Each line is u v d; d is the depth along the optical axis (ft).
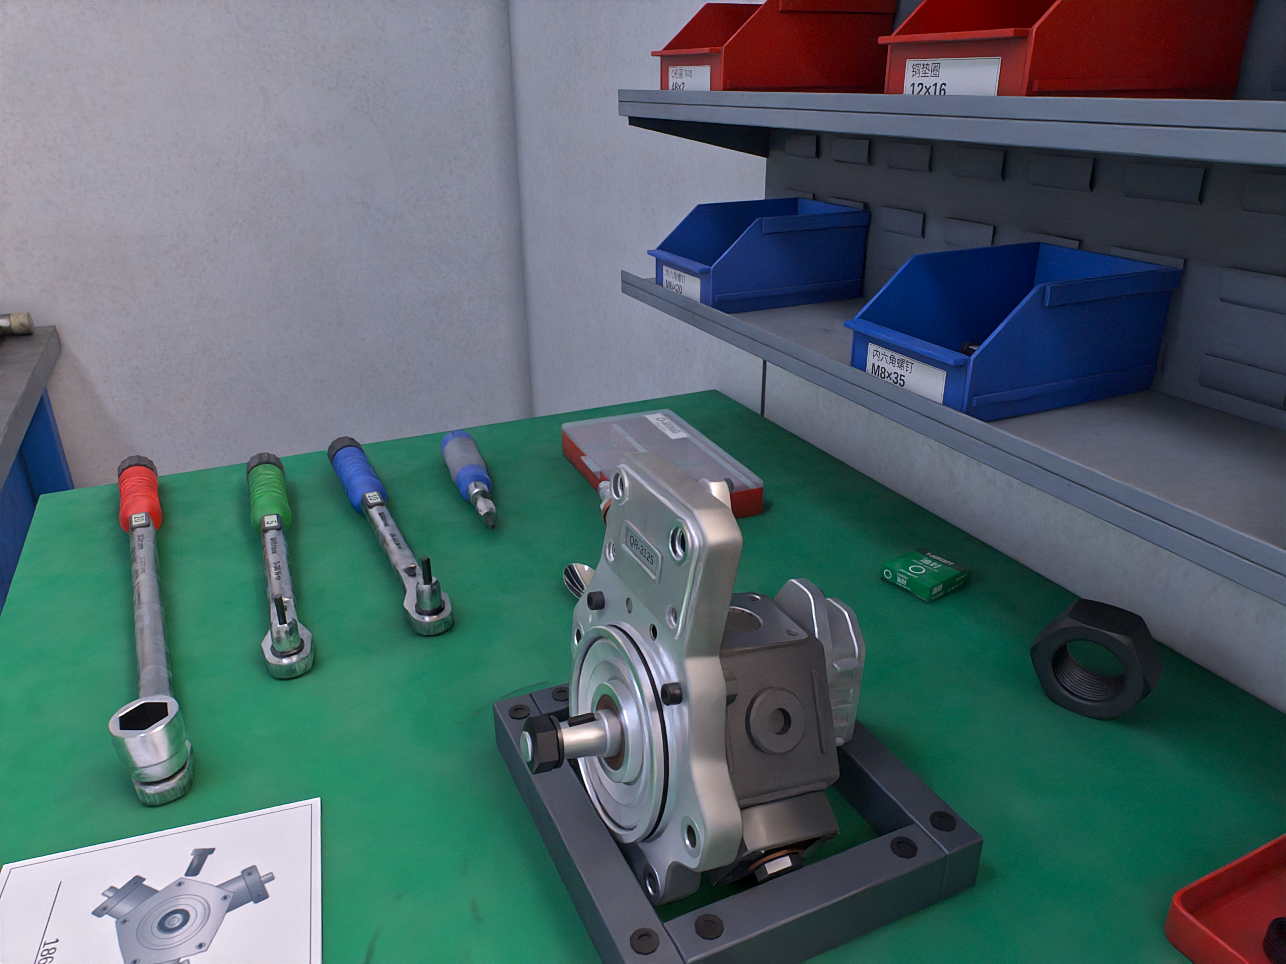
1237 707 1.834
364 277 5.399
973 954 1.326
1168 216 1.789
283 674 1.936
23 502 4.627
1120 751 1.718
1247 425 1.683
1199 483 1.448
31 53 4.393
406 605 2.127
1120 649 1.724
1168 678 1.924
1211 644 1.948
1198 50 1.554
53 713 1.852
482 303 5.750
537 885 1.446
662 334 4.119
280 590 2.158
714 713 1.270
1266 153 1.109
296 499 2.786
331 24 4.867
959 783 1.645
